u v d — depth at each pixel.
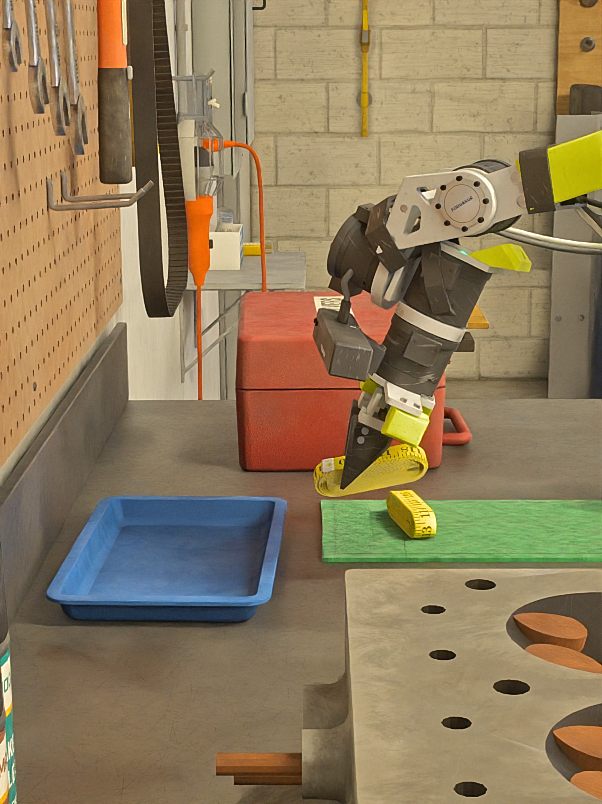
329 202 6.012
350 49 5.879
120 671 1.097
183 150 2.617
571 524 1.412
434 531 1.362
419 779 0.447
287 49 5.881
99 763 0.957
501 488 1.540
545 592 0.598
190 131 2.616
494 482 1.561
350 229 1.197
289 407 1.580
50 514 1.358
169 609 1.178
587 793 0.439
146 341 2.342
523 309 6.102
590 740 0.479
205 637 1.159
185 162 2.620
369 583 0.609
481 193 1.120
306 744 0.510
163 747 0.978
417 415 1.132
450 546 1.352
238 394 1.581
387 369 1.187
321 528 1.416
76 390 1.534
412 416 1.133
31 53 0.984
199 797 0.914
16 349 1.206
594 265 4.208
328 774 0.506
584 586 0.605
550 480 1.567
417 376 1.183
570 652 0.552
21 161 1.229
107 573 1.290
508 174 1.121
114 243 1.793
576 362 4.243
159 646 1.142
